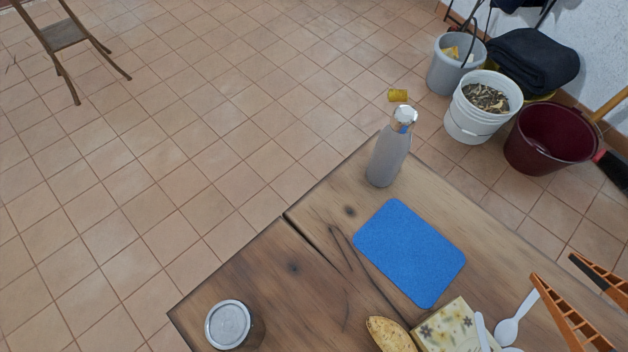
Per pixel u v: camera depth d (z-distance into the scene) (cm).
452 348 52.2
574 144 158.5
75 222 147.7
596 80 166.8
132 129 175.6
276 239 65.1
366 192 70.9
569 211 154.1
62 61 202.5
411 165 74.7
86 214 149.8
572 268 140.0
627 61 152.1
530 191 159.4
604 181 163.1
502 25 196.3
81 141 171.1
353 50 211.3
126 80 194.6
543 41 170.4
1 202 152.3
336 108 185.4
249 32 219.5
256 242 64.8
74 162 164.4
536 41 170.6
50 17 225.4
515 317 58.1
